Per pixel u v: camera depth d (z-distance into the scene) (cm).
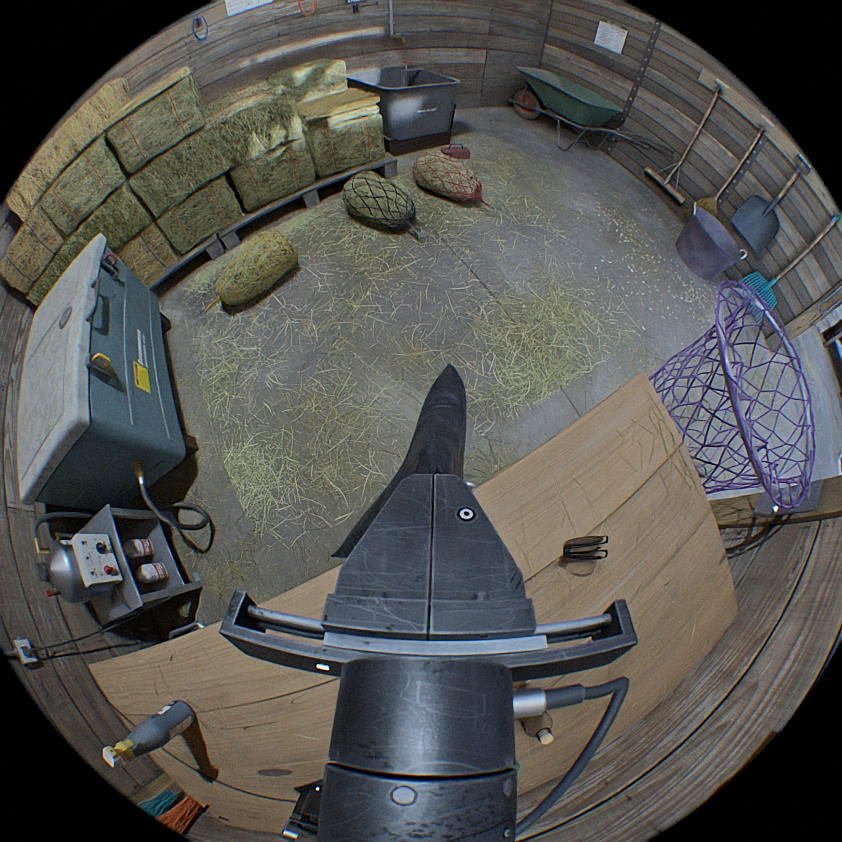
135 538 104.5
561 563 38.6
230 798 22.5
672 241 167.6
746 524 53.7
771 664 14.8
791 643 13.5
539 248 156.1
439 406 25.3
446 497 14.7
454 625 8.9
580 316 144.9
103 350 72.8
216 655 34.2
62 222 54.6
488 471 127.3
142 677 30.7
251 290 135.5
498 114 208.2
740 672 20.6
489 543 12.4
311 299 146.2
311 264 151.9
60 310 60.7
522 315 144.5
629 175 190.0
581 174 181.6
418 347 139.7
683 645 33.7
